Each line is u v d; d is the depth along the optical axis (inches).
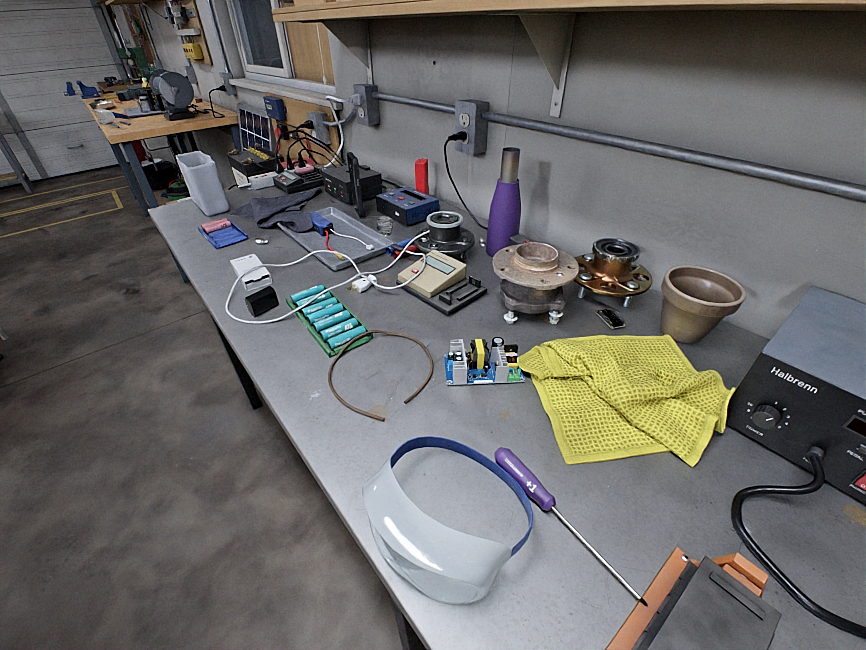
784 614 13.61
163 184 159.48
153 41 132.65
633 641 12.95
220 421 65.24
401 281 30.83
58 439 62.71
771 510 16.59
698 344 25.21
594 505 17.04
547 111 32.01
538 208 36.68
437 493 17.66
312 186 50.02
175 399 69.27
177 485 56.16
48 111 166.48
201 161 46.35
